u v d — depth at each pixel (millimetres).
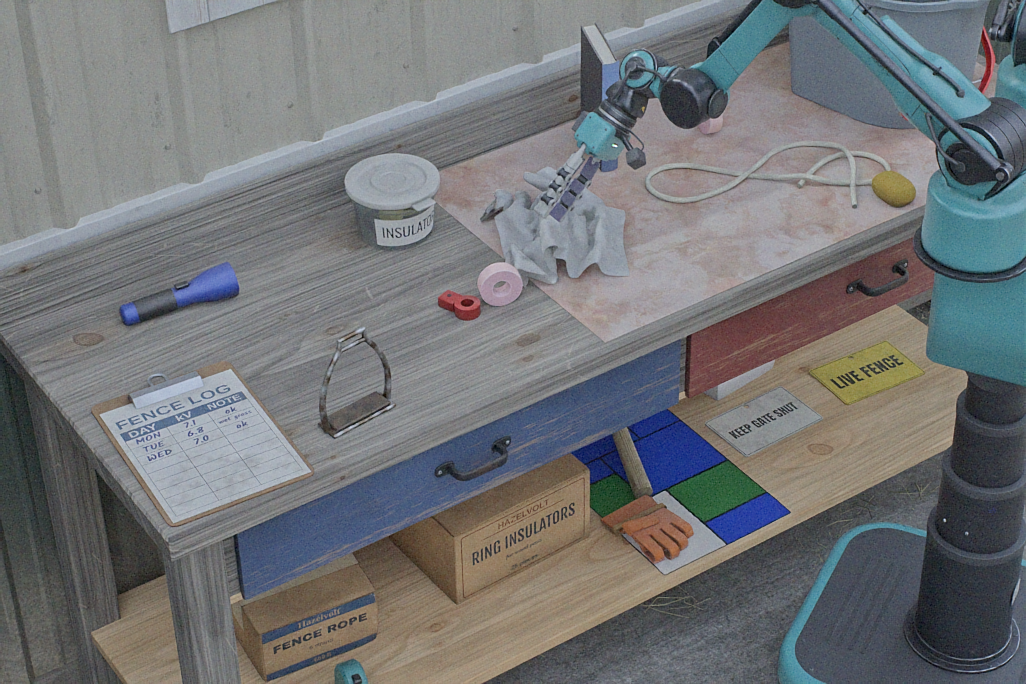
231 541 3099
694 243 3533
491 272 3363
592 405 3400
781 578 4126
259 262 3512
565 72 3805
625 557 3851
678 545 3846
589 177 3365
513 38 3764
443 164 3736
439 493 3293
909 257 3696
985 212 2890
